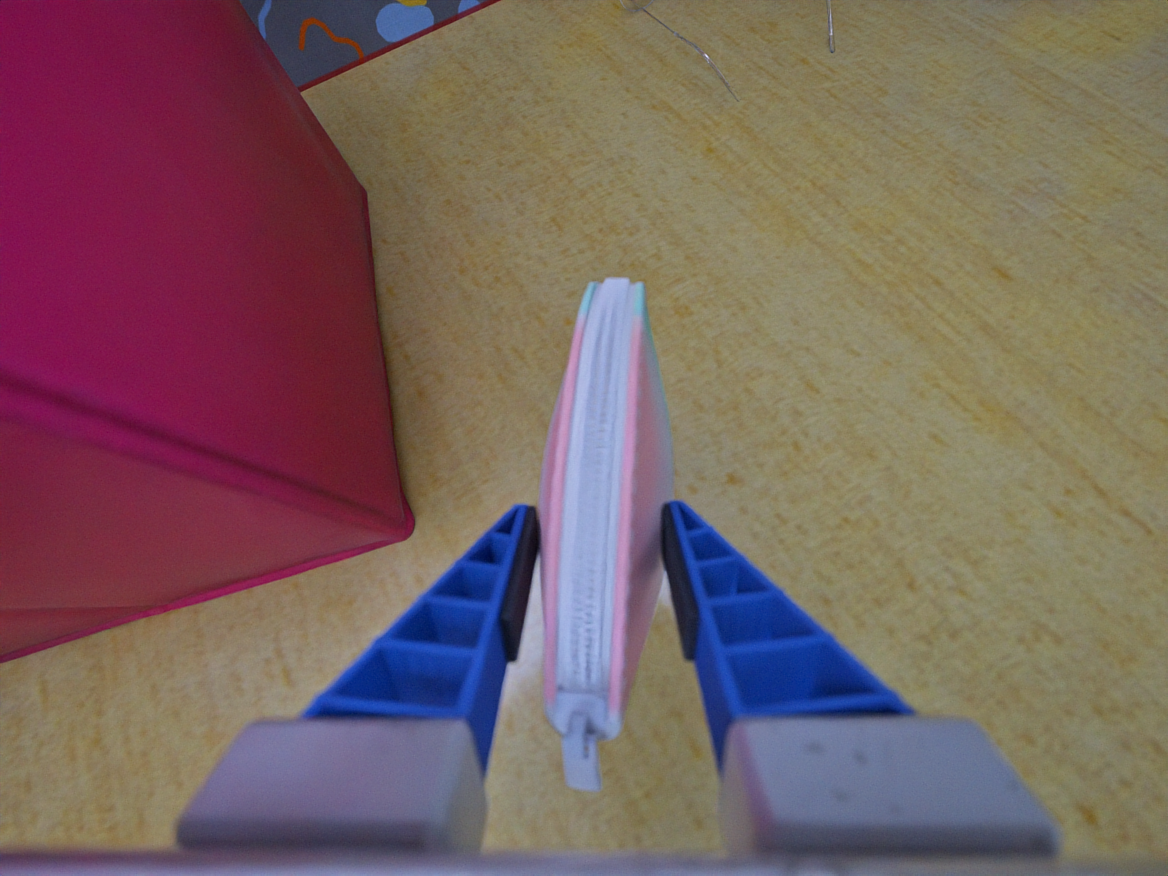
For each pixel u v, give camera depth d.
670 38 0.351
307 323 0.179
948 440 0.217
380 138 0.342
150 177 0.121
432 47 0.379
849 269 0.258
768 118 0.309
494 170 0.317
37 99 0.095
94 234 0.098
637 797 0.179
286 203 0.195
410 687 0.066
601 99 0.333
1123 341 0.226
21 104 0.091
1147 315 0.230
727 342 0.249
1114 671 0.178
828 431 0.225
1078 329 0.231
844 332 0.244
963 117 0.291
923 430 0.220
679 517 0.089
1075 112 0.284
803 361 0.240
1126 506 0.199
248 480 0.130
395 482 0.219
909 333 0.240
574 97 0.337
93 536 0.130
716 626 0.063
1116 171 0.264
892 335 0.240
